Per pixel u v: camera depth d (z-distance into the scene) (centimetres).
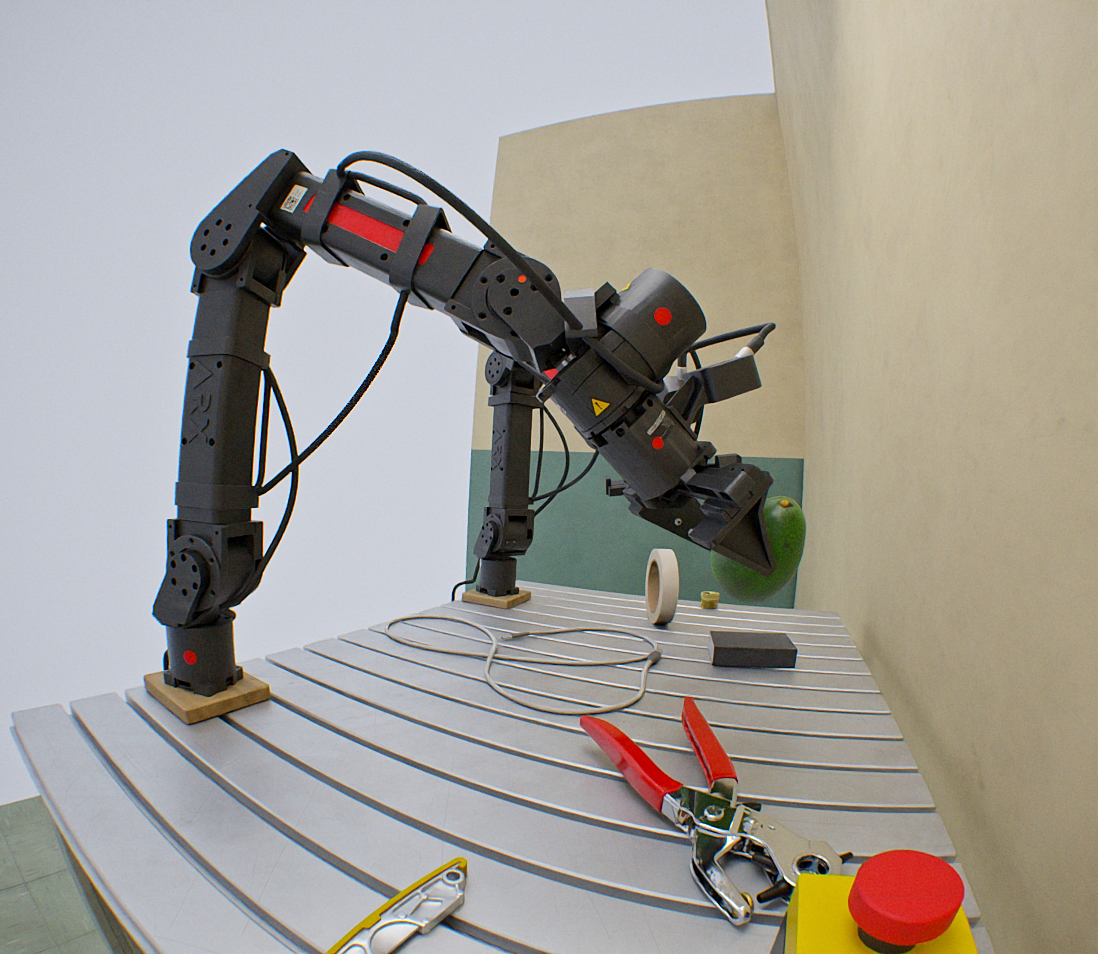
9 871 45.9
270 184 32.2
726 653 54.4
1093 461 17.8
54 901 46.8
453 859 20.8
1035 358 24.3
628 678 51.1
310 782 26.9
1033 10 13.0
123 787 21.3
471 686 46.9
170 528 33.1
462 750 34.2
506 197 317.2
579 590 95.8
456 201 24.5
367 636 58.9
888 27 38.2
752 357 34.9
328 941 14.4
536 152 310.2
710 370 34.3
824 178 114.9
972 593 33.9
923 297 48.3
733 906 17.0
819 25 75.2
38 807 70.6
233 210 32.3
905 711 46.2
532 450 299.9
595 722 35.3
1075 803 13.4
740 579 36.2
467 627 67.1
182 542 32.8
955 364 40.0
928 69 31.8
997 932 14.5
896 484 63.3
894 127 47.5
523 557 299.0
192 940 11.9
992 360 31.4
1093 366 17.5
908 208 49.1
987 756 24.8
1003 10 16.0
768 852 20.4
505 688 47.1
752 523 33.0
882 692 57.5
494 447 82.2
